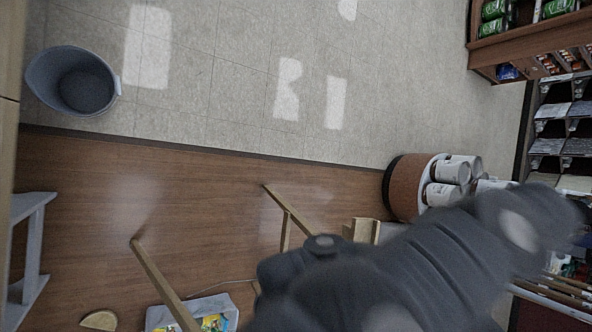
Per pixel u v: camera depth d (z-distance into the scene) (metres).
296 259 0.107
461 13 2.407
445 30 2.289
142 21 1.061
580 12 1.841
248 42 1.315
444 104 2.400
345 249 0.107
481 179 1.674
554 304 1.158
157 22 1.090
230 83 1.285
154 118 1.119
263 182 1.441
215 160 1.282
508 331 4.071
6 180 0.313
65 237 0.994
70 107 0.959
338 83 1.670
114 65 1.025
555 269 1.663
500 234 0.060
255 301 0.121
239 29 1.283
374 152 1.929
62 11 0.927
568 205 0.075
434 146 2.377
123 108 1.054
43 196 0.876
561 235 0.070
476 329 0.050
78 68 0.945
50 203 0.960
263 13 1.344
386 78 1.921
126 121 1.064
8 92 0.298
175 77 1.148
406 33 1.997
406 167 1.867
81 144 0.993
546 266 0.060
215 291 1.349
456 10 2.355
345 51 1.676
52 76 0.879
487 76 2.663
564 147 3.185
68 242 1.000
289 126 1.498
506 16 2.394
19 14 0.305
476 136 2.825
